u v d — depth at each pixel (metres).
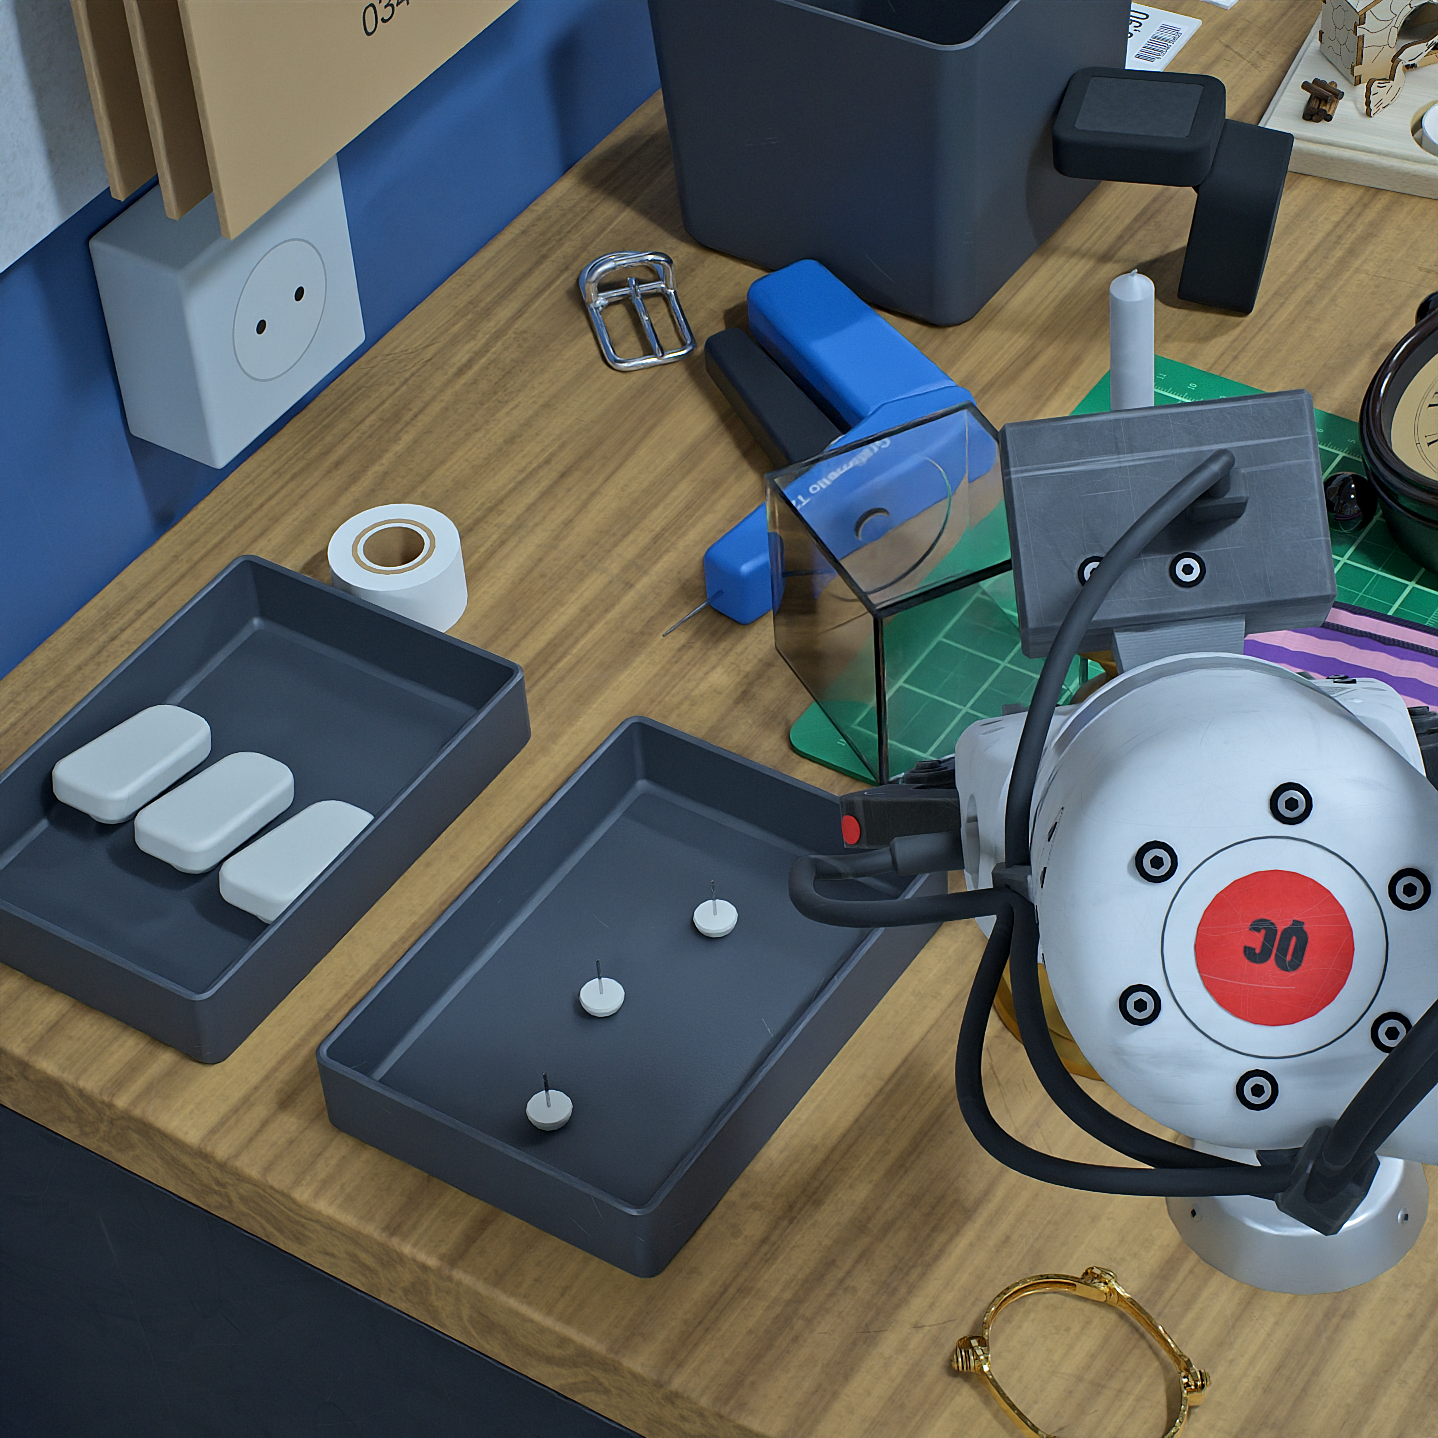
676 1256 1.046
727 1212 1.056
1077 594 0.761
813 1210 1.055
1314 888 0.597
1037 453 0.766
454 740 1.161
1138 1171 0.619
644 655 1.232
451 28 1.168
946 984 1.115
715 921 1.128
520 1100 1.088
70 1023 1.126
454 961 1.118
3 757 1.214
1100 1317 1.021
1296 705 0.629
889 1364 1.014
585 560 1.269
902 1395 1.006
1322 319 1.342
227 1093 1.101
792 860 1.153
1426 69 1.429
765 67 1.309
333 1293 1.097
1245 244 1.319
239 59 1.080
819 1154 1.070
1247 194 1.308
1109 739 0.656
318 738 1.208
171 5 1.079
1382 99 1.406
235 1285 1.132
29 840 1.180
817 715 1.201
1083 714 0.721
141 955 1.141
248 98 1.090
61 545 1.249
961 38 1.427
